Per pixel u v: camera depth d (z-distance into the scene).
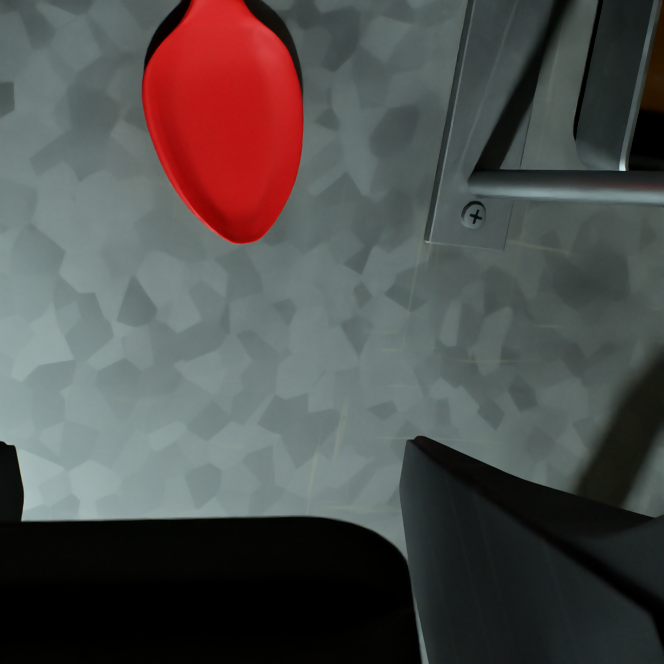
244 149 0.263
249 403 0.287
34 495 0.270
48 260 0.259
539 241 0.310
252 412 0.287
